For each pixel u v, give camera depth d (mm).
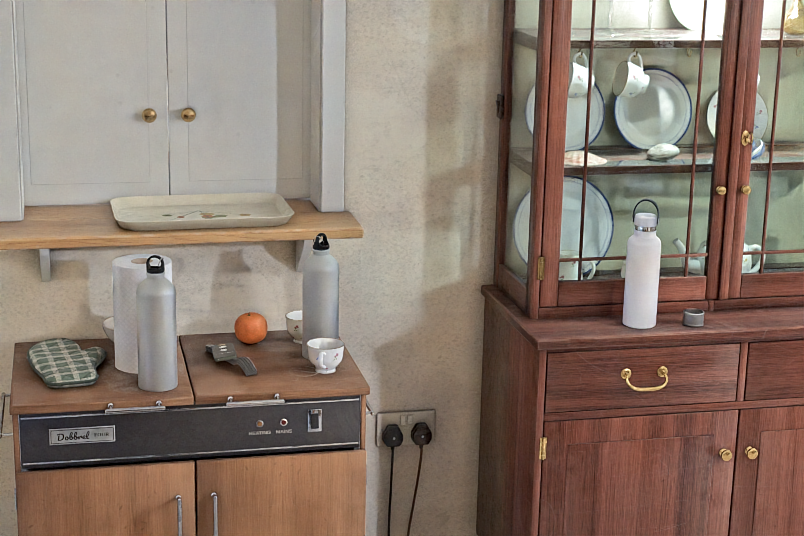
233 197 3512
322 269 3185
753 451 3341
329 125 3399
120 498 3025
